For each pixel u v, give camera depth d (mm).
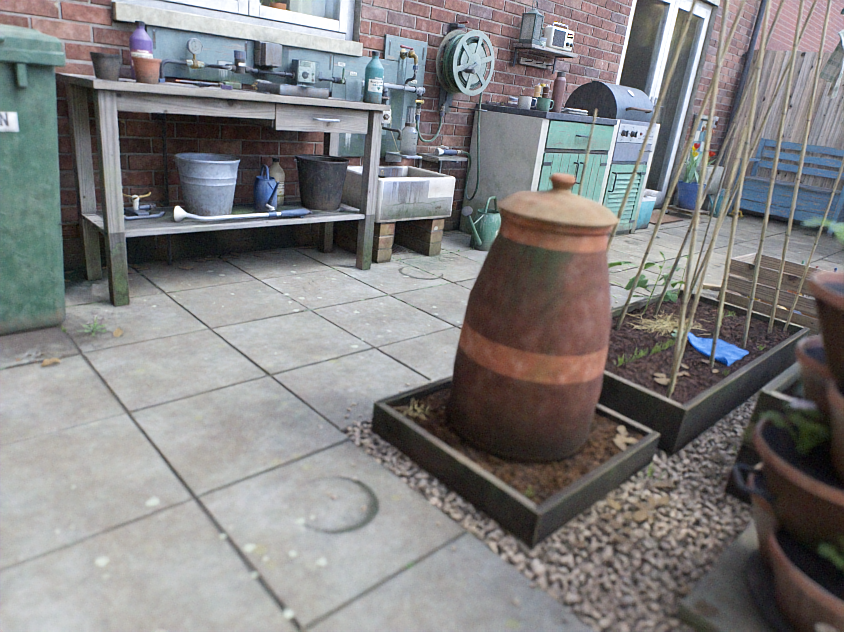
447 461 1468
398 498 1427
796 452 1077
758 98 6834
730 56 6517
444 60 3588
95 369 1855
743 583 1220
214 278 2783
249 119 2700
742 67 6828
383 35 3377
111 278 2297
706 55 6124
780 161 6787
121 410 1655
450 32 3607
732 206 6753
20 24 2246
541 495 1353
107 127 2102
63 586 1079
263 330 2277
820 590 945
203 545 1214
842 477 977
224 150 2968
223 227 2547
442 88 3797
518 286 1376
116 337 2078
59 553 1150
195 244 3026
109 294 2355
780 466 1017
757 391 2224
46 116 1833
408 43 3488
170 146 2782
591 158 4172
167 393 1763
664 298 2716
